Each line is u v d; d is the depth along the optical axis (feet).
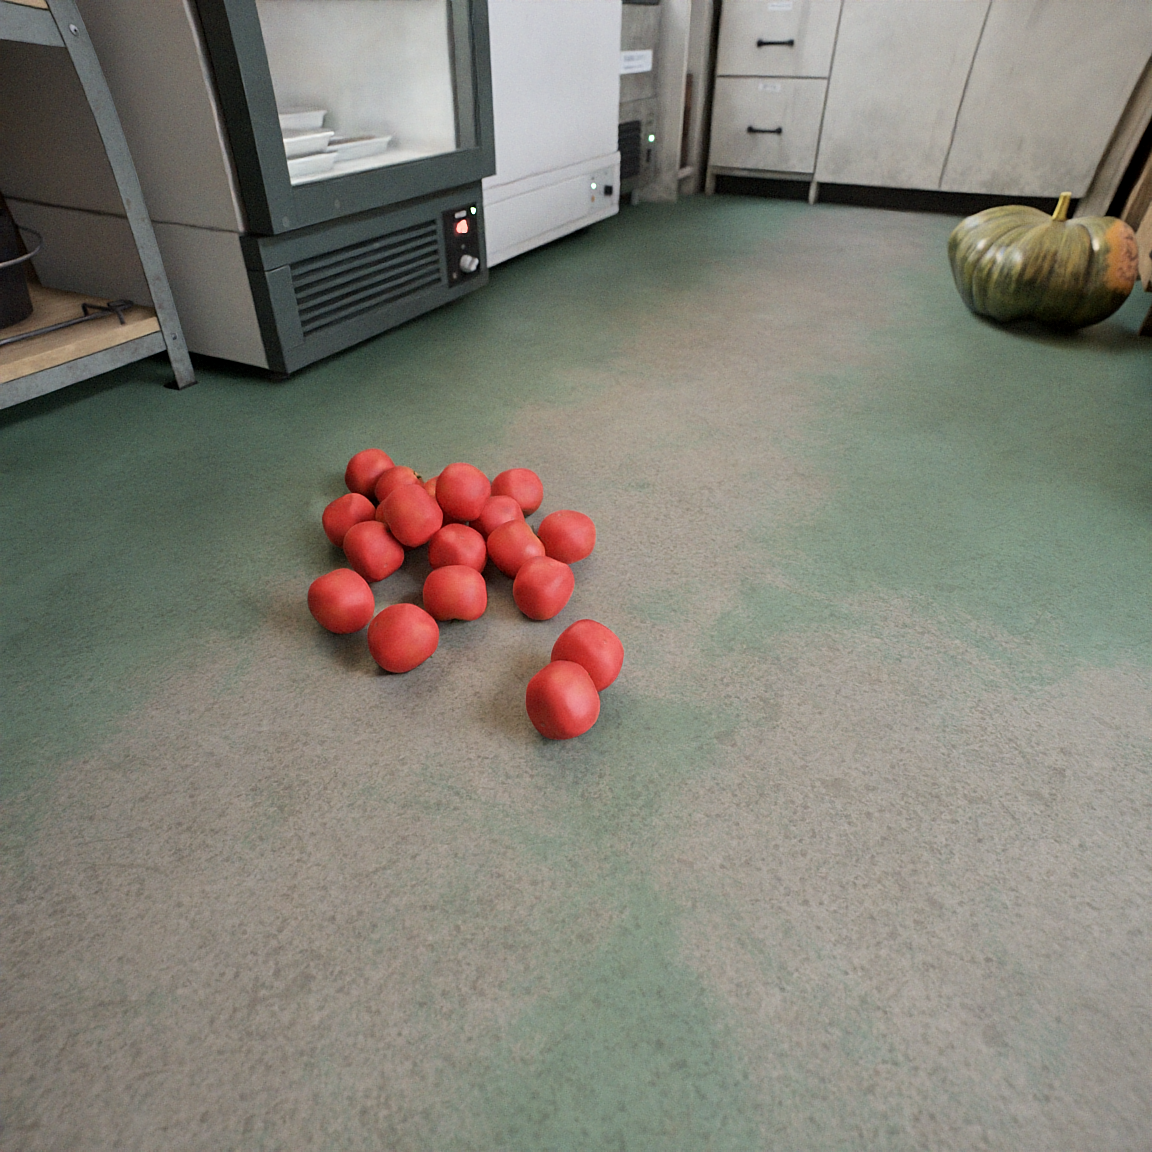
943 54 7.239
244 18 3.223
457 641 2.475
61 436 3.735
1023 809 1.942
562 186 6.337
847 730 2.159
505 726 2.172
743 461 3.493
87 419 3.895
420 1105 1.417
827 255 6.578
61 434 3.753
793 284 5.851
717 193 8.978
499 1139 1.374
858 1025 1.526
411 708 2.233
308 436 3.722
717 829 1.895
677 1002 1.564
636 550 2.903
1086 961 1.633
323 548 2.923
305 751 2.105
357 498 2.838
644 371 4.412
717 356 4.600
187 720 2.203
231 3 3.163
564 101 6.025
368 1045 1.501
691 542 2.946
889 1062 1.472
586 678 2.061
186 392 4.173
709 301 5.510
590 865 1.815
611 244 6.949
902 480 3.337
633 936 1.676
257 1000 1.571
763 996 1.572
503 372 4.409
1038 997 1.572
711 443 3.646
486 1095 1.430
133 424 3.842
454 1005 1.561
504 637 2.489
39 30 3.266
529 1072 1.461
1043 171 7.327
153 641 2.486
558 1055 1.485
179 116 3.533
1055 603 2.628
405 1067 1.469
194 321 4.200
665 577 2.759
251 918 1.715
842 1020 1.534
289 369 4.072
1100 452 3.549
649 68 7.648
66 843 1.874
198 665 2.391
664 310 5.345
